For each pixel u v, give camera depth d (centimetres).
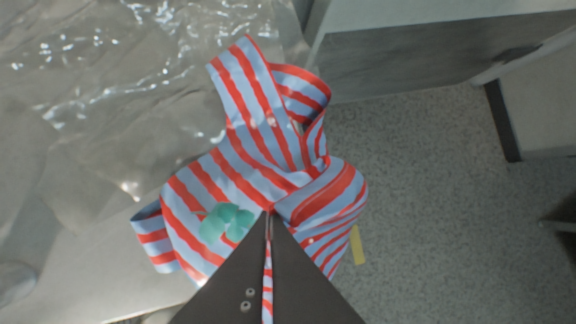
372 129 109.4
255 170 19.8
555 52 93.0
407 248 104.4
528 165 119.3
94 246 21.8
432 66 83.8
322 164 21.5
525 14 60.0
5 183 21.5
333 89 87.0
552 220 117.1
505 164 117.4
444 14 52.9
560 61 92.0
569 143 93.8
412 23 53.9
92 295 21.3
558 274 113.6
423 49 68.5
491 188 114.5
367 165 106.7
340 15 46.0
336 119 107.5
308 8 53.4
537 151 104.6
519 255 111.9
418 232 106.1
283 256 9.7
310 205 14.8
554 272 113.5
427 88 111.8
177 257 20.5
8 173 21.6
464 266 107.2
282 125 25.3
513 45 79.3
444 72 93.1
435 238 106.9
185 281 22.5
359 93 98.3
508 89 111.6
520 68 105.4
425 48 68.1
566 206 119.4
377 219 104.1
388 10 47.5
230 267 8.8
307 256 9.8
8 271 19.2
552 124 97.9
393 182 107.5
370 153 107.7
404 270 102.9
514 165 118.1
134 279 21.9
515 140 111.6
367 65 71.8
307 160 25.9
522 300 109.1
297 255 9.8
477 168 114.8
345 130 107.4
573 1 58.6
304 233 19.0
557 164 121.9
